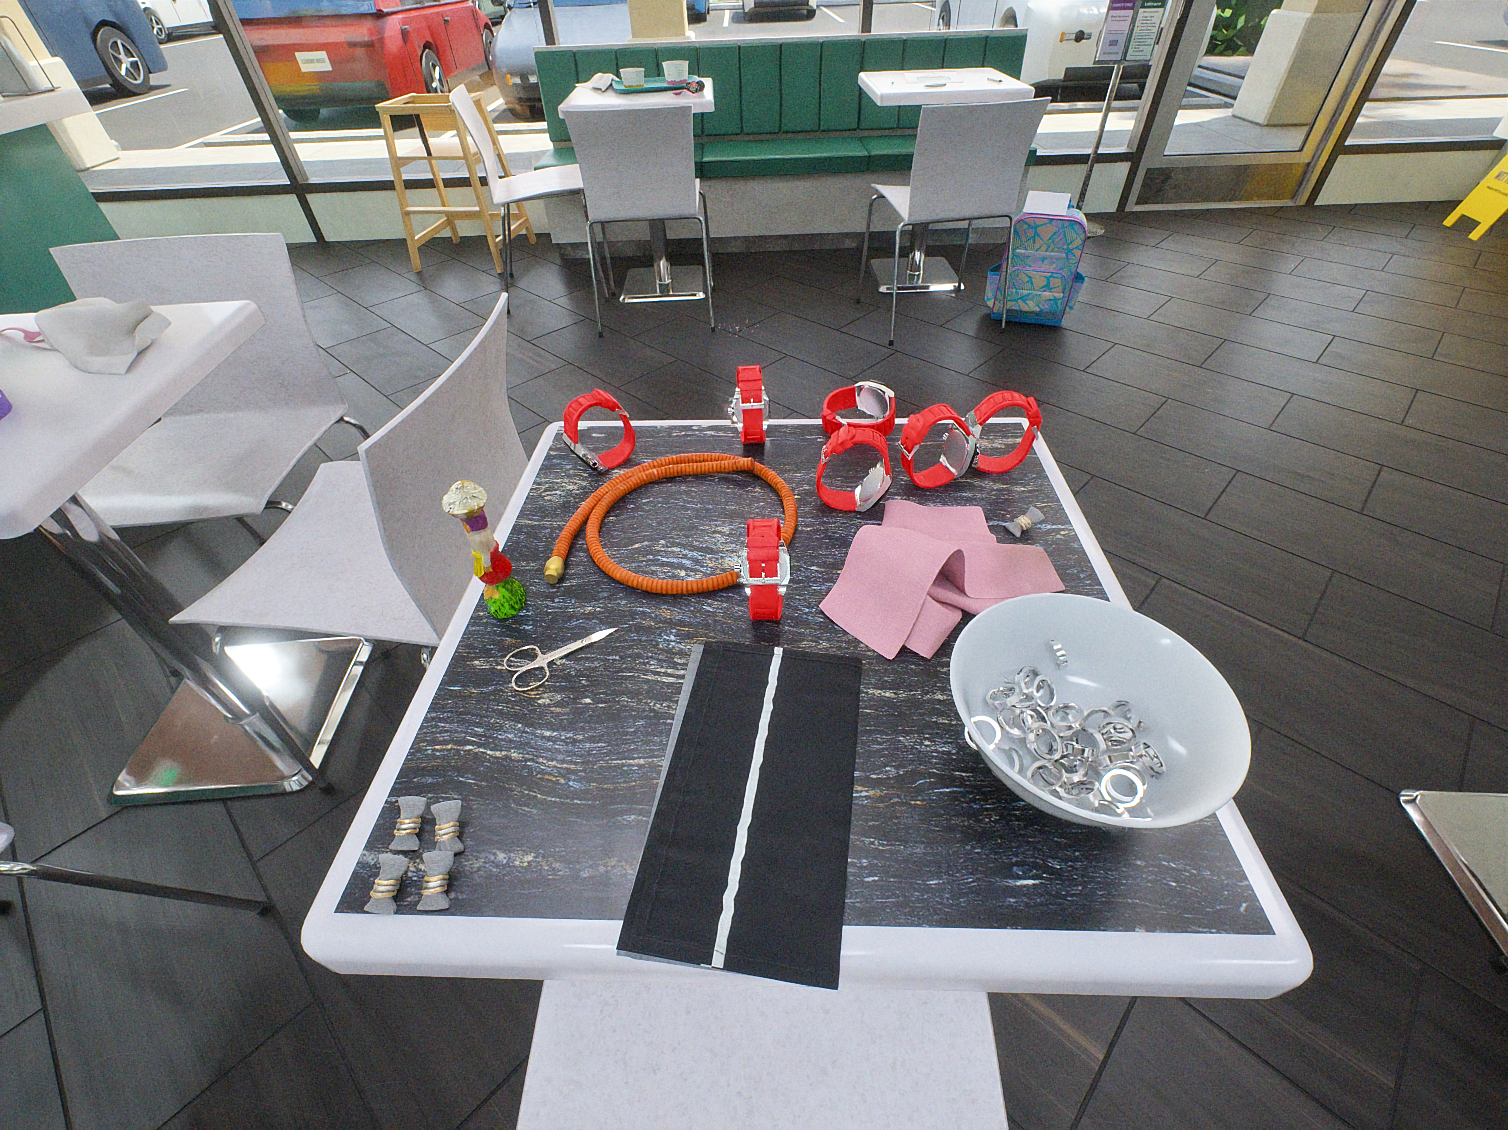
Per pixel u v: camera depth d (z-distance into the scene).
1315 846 1.143
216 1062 0.961
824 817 0.410
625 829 0.413
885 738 0.455
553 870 0.396
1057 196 2.477
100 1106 0.927
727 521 0.631
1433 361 2.390
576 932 0.371
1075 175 3.643
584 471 0.699
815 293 3.017
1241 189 3.739
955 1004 0.601
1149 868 0.387
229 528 1.878
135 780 1.270
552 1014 0.604
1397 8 3.169
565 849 0.405
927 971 0.358
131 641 1.572
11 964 1.064
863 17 3.150
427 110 2.923
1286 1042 0.943
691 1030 0.599
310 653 1.492
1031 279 2.559
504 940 0.370
